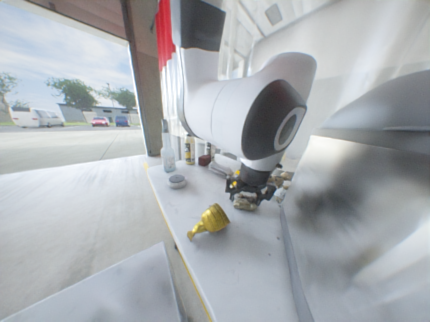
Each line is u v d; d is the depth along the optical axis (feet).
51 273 1.868
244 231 0.790
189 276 2.072
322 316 0.289
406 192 0.184
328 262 0.312
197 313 1.614
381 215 0.215
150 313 0.433
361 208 0.260
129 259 0.620
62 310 0.408
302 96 0.403
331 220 0.346
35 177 4.986
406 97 0.223
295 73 0.338
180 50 0.395
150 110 8.205
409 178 0.184
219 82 0.379
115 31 5.421
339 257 0.283
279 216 0.936
